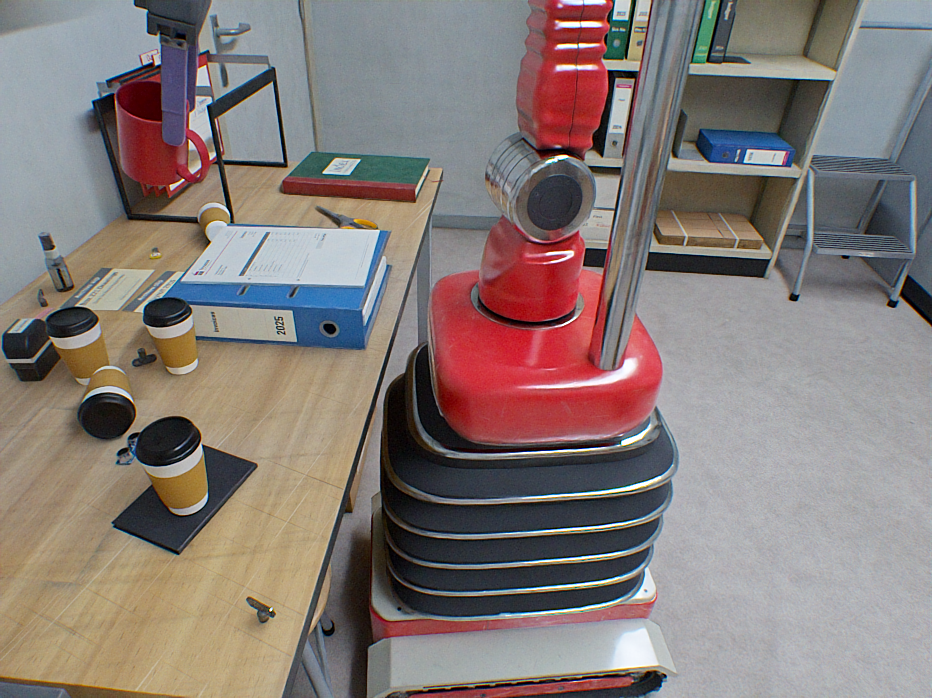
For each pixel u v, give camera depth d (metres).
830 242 2.528
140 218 1.346
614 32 2.291
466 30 2.626
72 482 0.727
